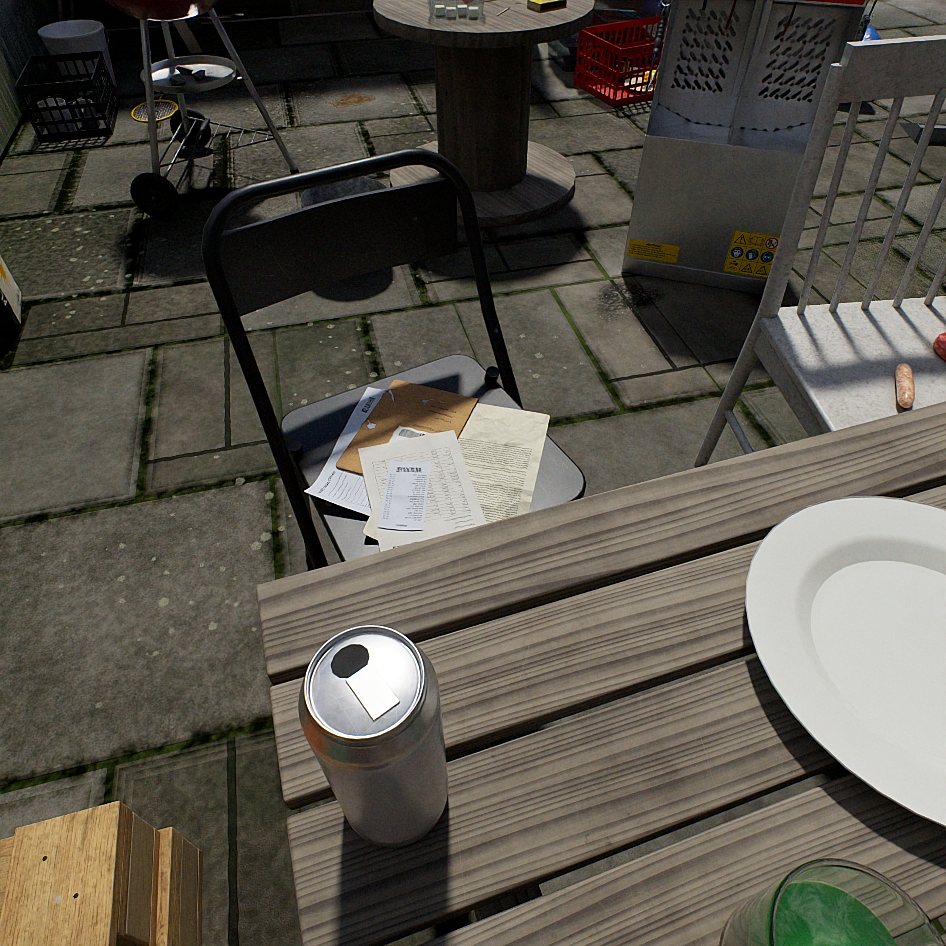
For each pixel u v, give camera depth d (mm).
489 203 2415
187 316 2015
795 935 331
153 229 2374
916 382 1103
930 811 397
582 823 415
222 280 874
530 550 554
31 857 786
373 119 3062
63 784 1114
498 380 1810
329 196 2201
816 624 501
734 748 445
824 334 1192
